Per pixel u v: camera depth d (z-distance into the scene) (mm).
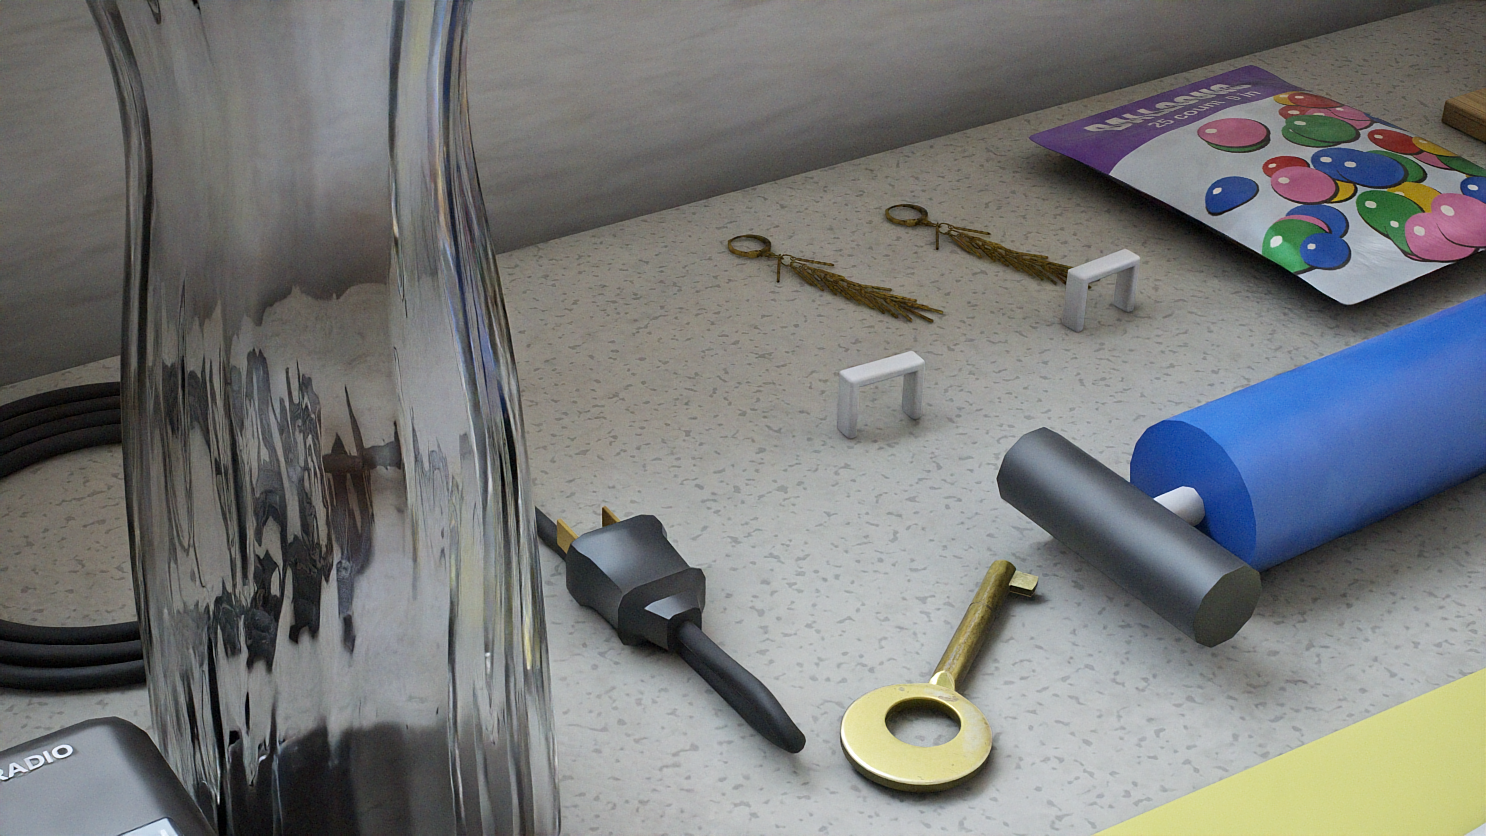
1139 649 529
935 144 764
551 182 721
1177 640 532
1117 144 729
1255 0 862
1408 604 546
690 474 588
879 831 474
